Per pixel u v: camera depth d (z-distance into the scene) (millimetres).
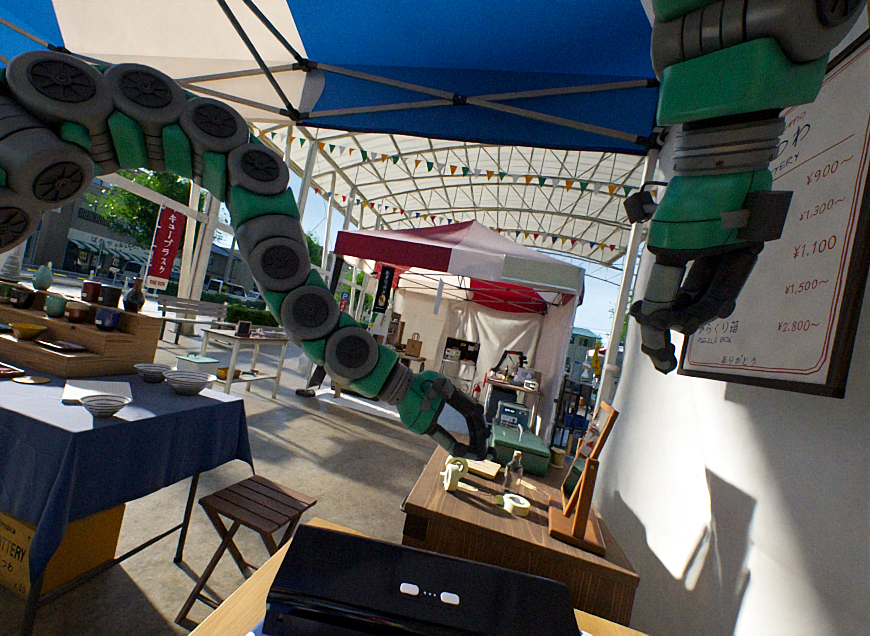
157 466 1136
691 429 817
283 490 1413
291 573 421
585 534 686
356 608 399
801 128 524
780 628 485
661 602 761
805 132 515
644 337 307
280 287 454
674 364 312
